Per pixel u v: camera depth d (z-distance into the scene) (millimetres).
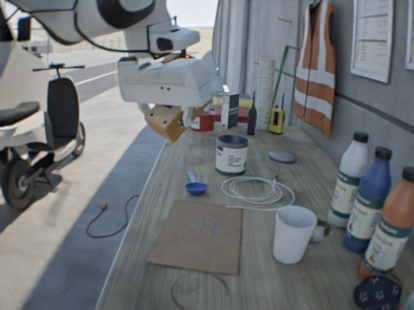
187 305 405
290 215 538
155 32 424
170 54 539
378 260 415
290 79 1676
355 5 791
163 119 529
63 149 2486
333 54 945
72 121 2704
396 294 326
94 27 351
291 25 1621
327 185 826
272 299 420
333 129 1056
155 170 874
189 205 688
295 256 492
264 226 623
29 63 2539
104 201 2292
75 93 2648
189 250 530
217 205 694
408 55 546
